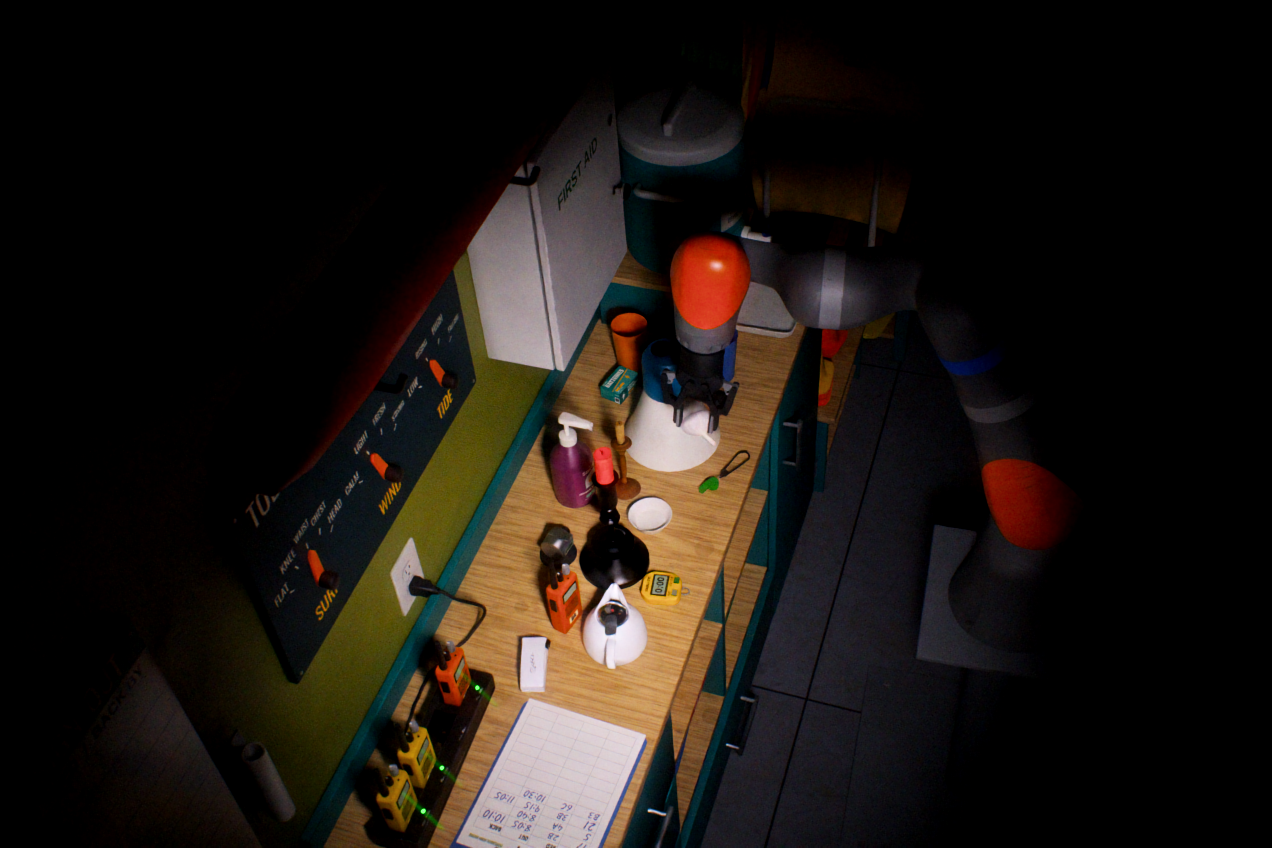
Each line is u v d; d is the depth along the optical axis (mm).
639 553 2460
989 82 4768
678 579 2418
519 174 2089
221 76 1508
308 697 2006
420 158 1903
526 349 2379
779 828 3043
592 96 2257
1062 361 4055
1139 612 3399
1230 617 3373
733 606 3122
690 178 2626
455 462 2380
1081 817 3006
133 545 1517
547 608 2416
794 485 3245
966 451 3820
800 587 3516
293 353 1622
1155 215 4524
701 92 2720
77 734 1460
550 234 2189
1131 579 3473
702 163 2623
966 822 3013
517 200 2130
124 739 1546
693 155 2591
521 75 2033
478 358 2390
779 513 3092
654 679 2297
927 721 3199
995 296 2046
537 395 2730
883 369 4077
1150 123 4902
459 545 2456
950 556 2664
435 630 2388
